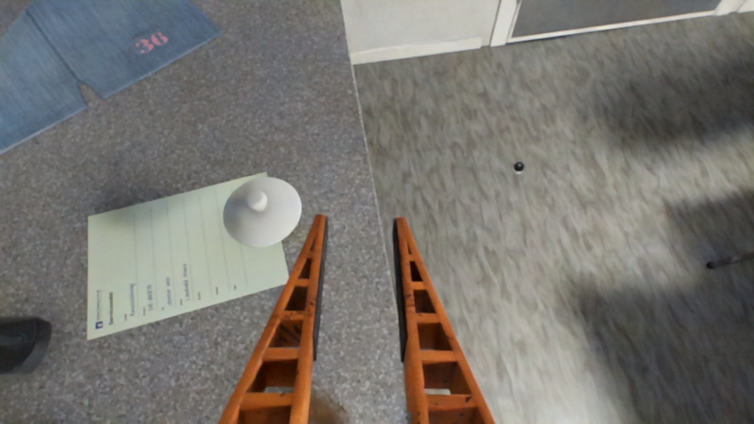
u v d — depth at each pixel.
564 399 1.264
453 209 1.549
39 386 0.444
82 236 0.518
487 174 1.612
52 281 0.494
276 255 0.502
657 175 1.594
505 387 1.281
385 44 1.822
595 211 1.534
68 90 0.617
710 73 1.808
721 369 1.292
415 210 1.551
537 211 1.539
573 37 1.919
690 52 1.863
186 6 0.695
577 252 1.466
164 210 0.532
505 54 1.883
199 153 0.569
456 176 1.611
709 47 1.873
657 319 1.361
